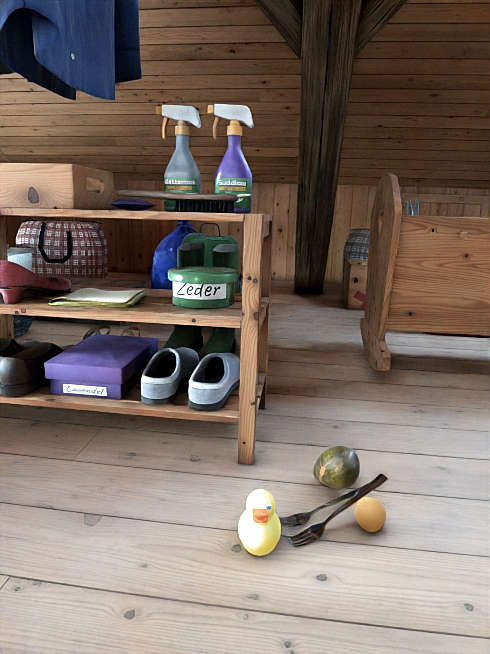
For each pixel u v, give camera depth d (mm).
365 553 671
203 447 966
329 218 2327
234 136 968
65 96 1003
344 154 2960
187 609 567
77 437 991
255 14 2110
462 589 607
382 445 994
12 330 1229
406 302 1355
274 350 1671
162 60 2405
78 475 849
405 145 2827
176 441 988
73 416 1090
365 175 3138
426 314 1360
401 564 651
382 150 2890
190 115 974
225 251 1627
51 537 684
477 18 2019
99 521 724
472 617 563
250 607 572
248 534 650
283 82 2465
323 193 2187
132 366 984
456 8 1987
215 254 1519
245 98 2596
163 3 2099
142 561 644
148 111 2761
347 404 1209
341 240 3350
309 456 942
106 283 2107
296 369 1473
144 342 1111
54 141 3098
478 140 2726
